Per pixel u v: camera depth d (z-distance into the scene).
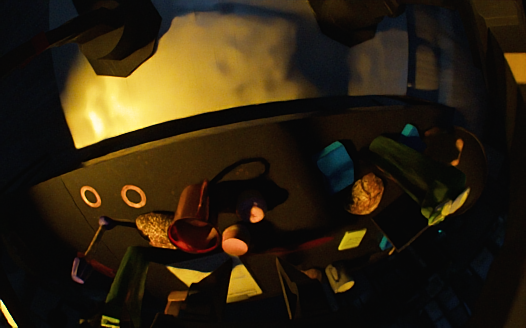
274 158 0.343
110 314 0.217
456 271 1.607
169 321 0.093
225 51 0.349
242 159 0.334
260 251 0.470
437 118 0.366
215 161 0.326
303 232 0.461
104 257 0.405
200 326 0.094
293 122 0.316
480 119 1.416
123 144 0.955
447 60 0.978
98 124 0.360
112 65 0.299
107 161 0.284
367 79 0.425
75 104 0.317
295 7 0.318
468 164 0.513
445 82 1.086
